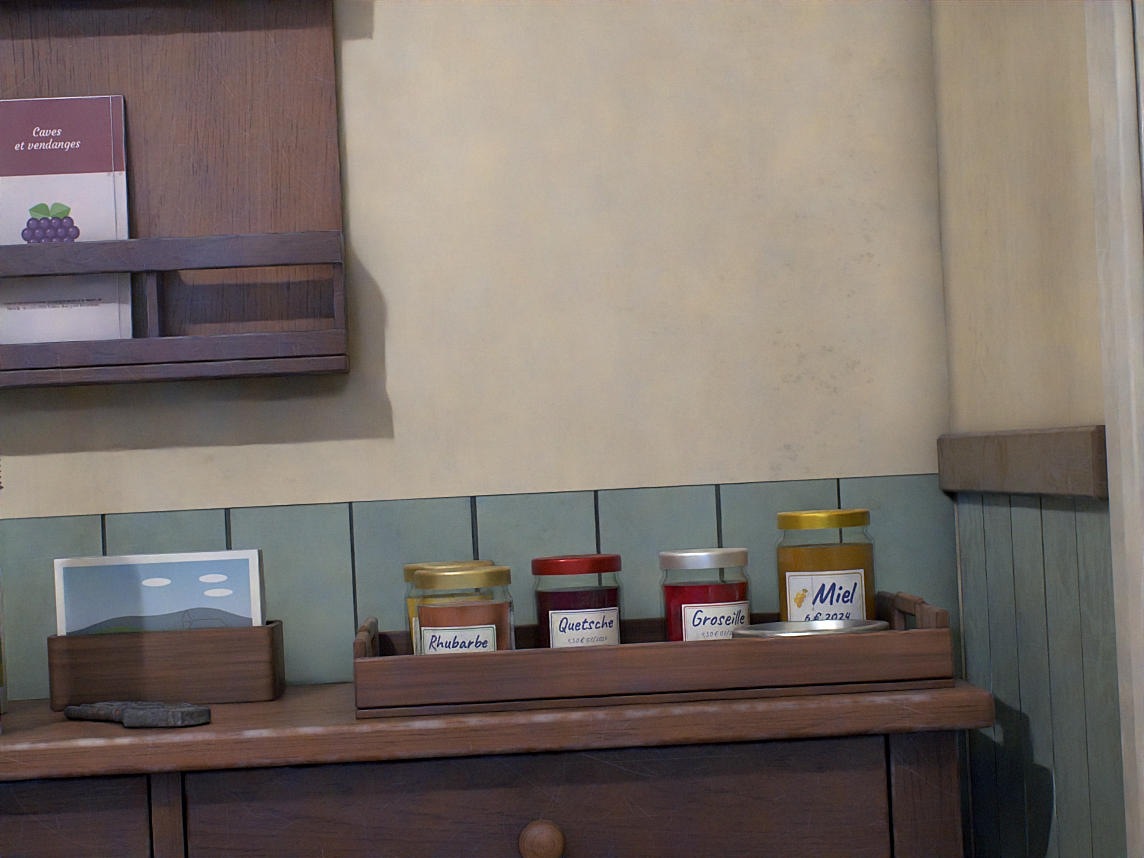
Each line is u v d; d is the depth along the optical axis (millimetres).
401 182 2011
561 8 2017
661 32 2021
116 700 1860
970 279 1922
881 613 1949
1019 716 1825
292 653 2003
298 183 1995
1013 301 1778
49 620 1996
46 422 1997
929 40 2030
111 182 1974
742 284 2021
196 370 1941
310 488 2005
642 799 1693
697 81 2022
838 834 1699
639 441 2017
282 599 2004
